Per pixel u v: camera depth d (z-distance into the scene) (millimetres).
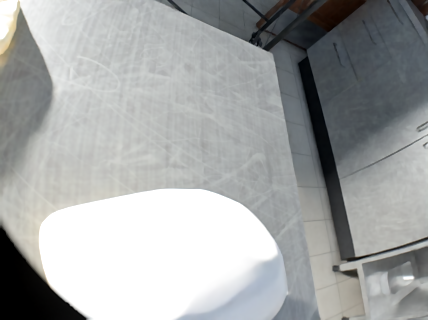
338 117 1629
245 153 173
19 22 107
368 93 1527
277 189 171
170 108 155
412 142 1222
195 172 142
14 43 100
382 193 1233
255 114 199
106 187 103
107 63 141
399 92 1378
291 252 146
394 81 1423
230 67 210
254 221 88
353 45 1728
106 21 154
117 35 155
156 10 190
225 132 172
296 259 144
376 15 1660
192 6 1693
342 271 1213
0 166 68
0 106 81
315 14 2024
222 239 69
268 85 227
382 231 1136
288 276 132
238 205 91
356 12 1795
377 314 891
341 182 1442
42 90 104
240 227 80
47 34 119
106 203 68
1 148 73
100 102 126
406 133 1265
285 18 1990
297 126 1714
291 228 158
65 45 125
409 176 1163
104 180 105
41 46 113
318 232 1303
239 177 158
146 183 119
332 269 1184
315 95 1897
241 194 152
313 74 1910
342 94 1666
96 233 52
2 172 68
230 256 65
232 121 181
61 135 101
